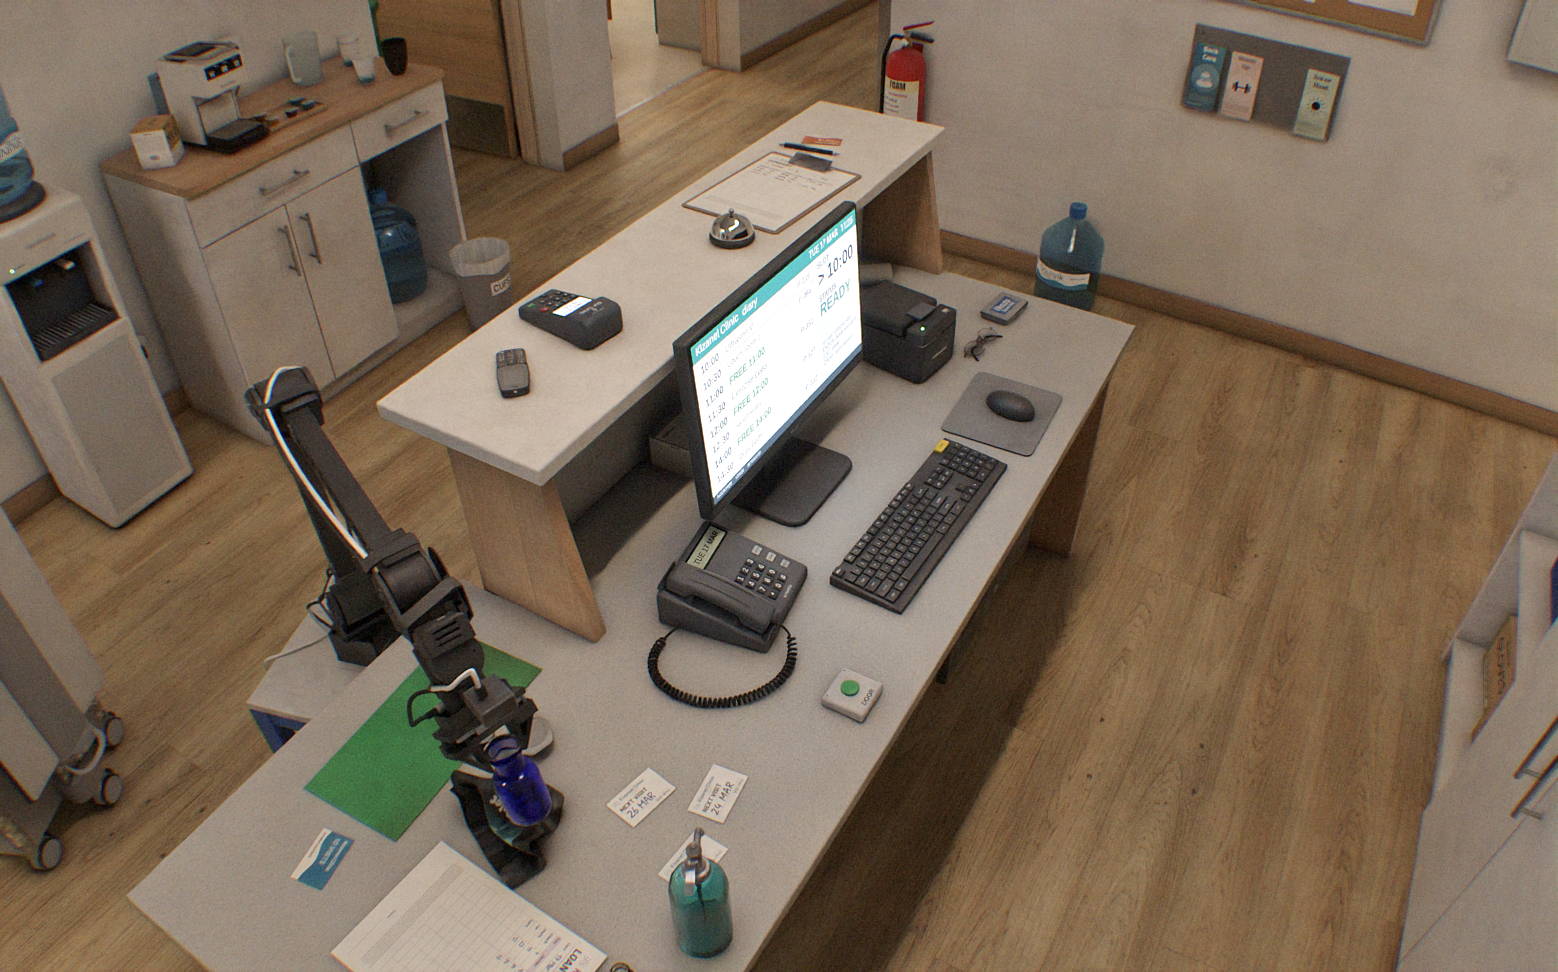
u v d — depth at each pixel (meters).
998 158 3.884
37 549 2.897
